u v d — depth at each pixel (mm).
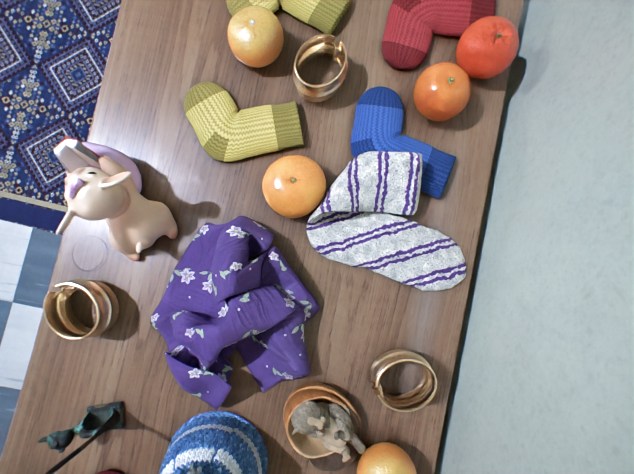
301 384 373
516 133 385
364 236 377
